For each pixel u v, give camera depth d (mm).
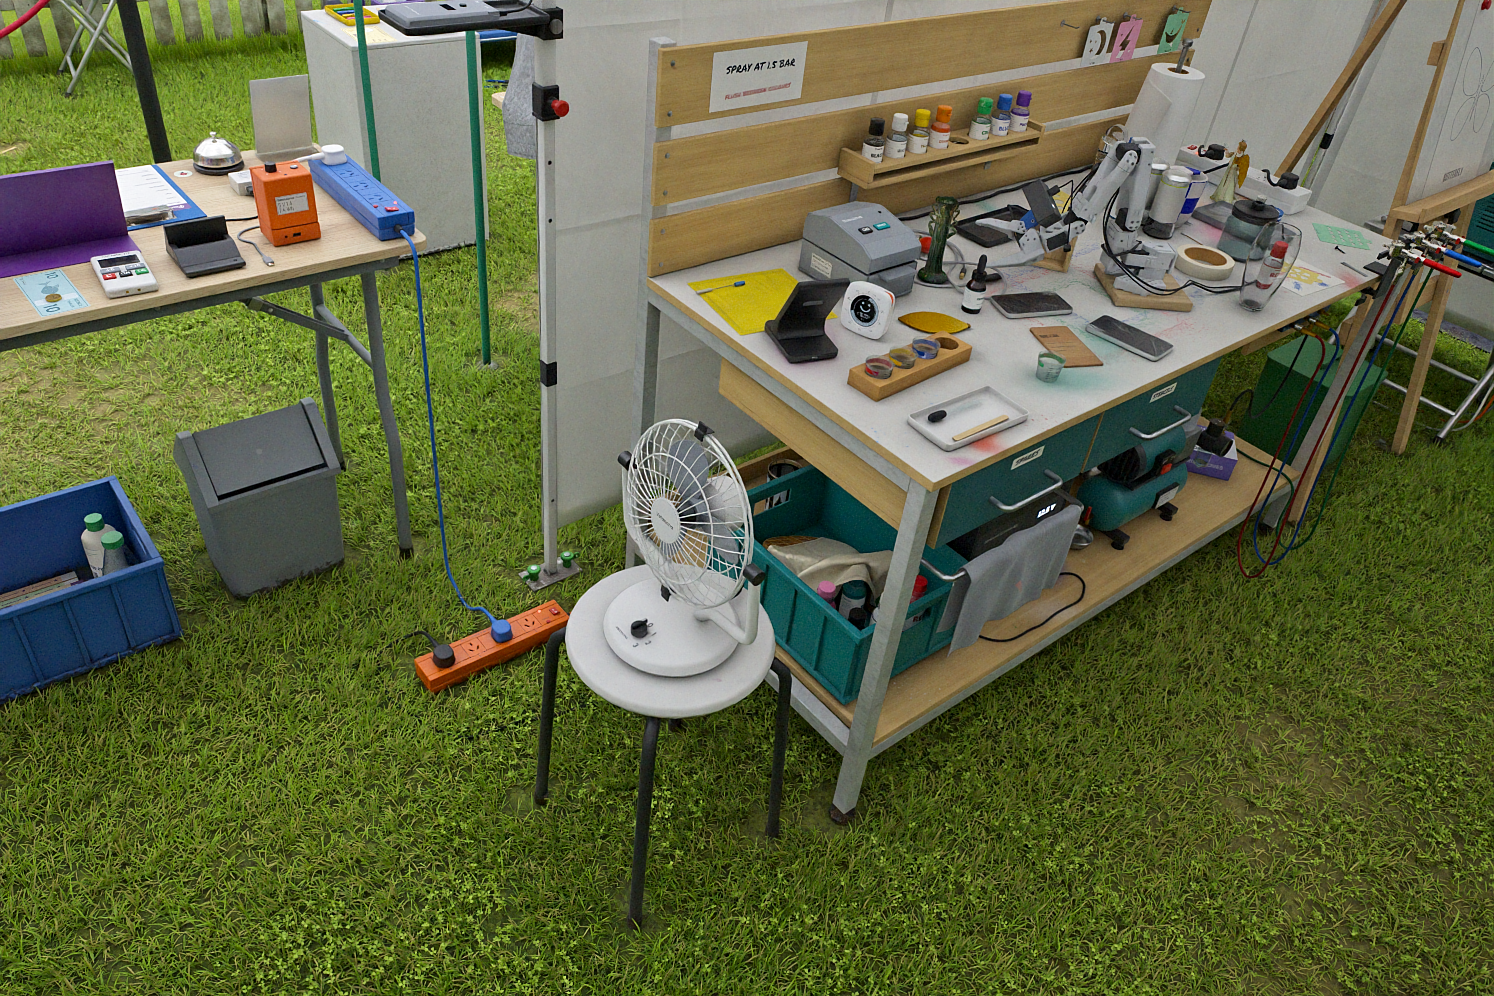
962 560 1920
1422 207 2368
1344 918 1853
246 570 2122
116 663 2009
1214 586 2513
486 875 1749
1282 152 3547
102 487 2105
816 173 2223
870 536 2094
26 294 1593
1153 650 2319
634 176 1932
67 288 1619
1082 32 2182
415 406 2728
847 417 1527
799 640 1889
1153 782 2045
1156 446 2172
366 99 2971
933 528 1525
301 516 2134
